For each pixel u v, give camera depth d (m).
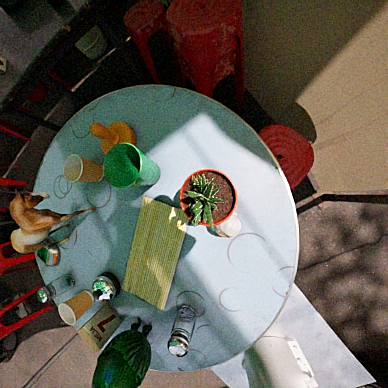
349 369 0.258
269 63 0.625
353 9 0.277
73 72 1.309
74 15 0.360
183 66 0.577
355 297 0.774
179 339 0.189
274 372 0.224
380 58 0.286
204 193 0.172
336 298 0.803
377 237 0.760
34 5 0.404
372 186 0.486
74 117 0.331
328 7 0.308
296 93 0.609
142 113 0.290
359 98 0.379
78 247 0.320
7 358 1.521
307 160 0.482
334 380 0.263
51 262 0.320
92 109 0.319
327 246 0.833
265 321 0.233
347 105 0.431
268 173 0.240
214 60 0.486
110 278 0.285
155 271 0.268
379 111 0.340
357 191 0.800
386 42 0.267
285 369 0.225
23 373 1.454
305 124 0.684
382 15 0.255
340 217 0.821
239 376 0.310
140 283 0.277
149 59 0.820
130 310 0.289
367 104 0.364
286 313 0.296
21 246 0.202
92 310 0.312
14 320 1.509
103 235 0.304
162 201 0.277
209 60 0.472
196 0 0.385
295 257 0.228
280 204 0.235
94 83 1.234
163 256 0.265
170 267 0.261
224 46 0.451
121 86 1.166
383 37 0.267
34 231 0.205
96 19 0.414
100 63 1.231
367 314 0.750
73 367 1.272
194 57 0.465
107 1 1.109
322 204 0.843
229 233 0.206
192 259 0.263
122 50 0.566
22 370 1.460
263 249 0.239
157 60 1.102
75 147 0.327
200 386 0.973
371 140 0.405
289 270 0.229
